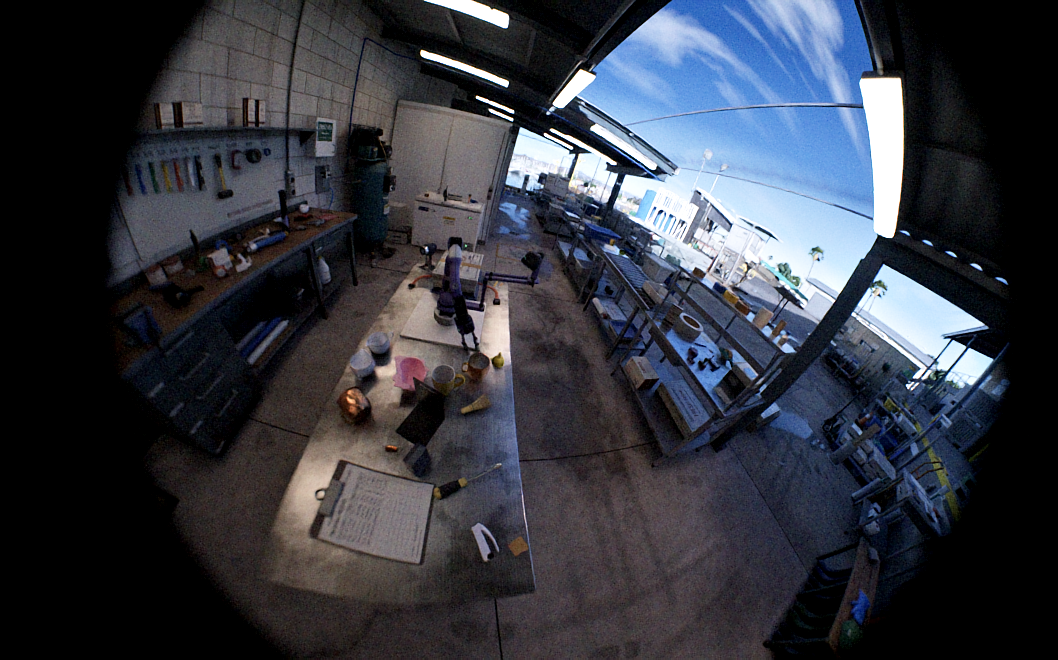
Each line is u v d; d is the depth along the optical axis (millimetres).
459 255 861
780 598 553
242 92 521
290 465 676
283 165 1145
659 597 700
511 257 4326
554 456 1464
